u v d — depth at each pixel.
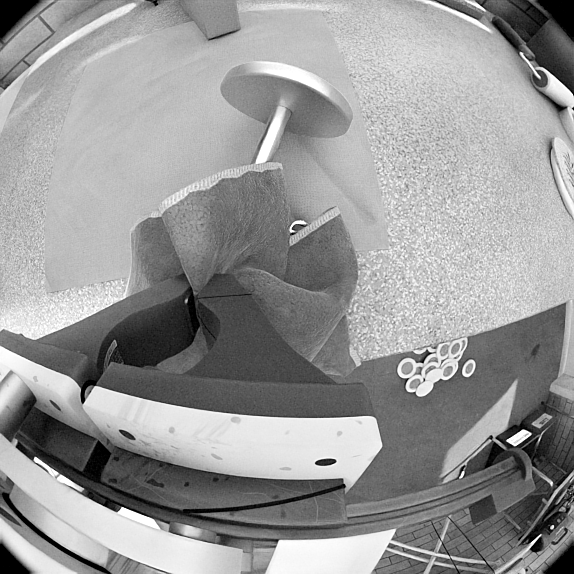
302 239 0.123
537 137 0.148
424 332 0.149
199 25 0.122
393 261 0.146
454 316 0.149
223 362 0.050
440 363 1.068
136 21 0.125
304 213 0.142
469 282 0.149
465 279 0.149
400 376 1.079
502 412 1.143
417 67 0.141
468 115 0.144
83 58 0.125
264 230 0.111
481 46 0.141
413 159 0.144
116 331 0.060
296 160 0.141
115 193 0.137
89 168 0.134
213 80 0.135
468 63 0.142
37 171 0.131
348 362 0.140
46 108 0.126
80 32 0.118
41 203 0.134
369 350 0.148
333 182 0.142
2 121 0.196
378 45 0.138
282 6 0.133
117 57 0.128
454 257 0.148
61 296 0.138
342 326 0.136
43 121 0.128
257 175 0.098
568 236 0.154
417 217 0.146
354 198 0.143
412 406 1.103
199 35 0.131
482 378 1.118
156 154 0.137
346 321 0.138
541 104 0.147
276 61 0.136
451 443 1.130
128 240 0.139
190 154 0.138
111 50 0.126
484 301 0.150
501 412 1.143
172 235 0.080
